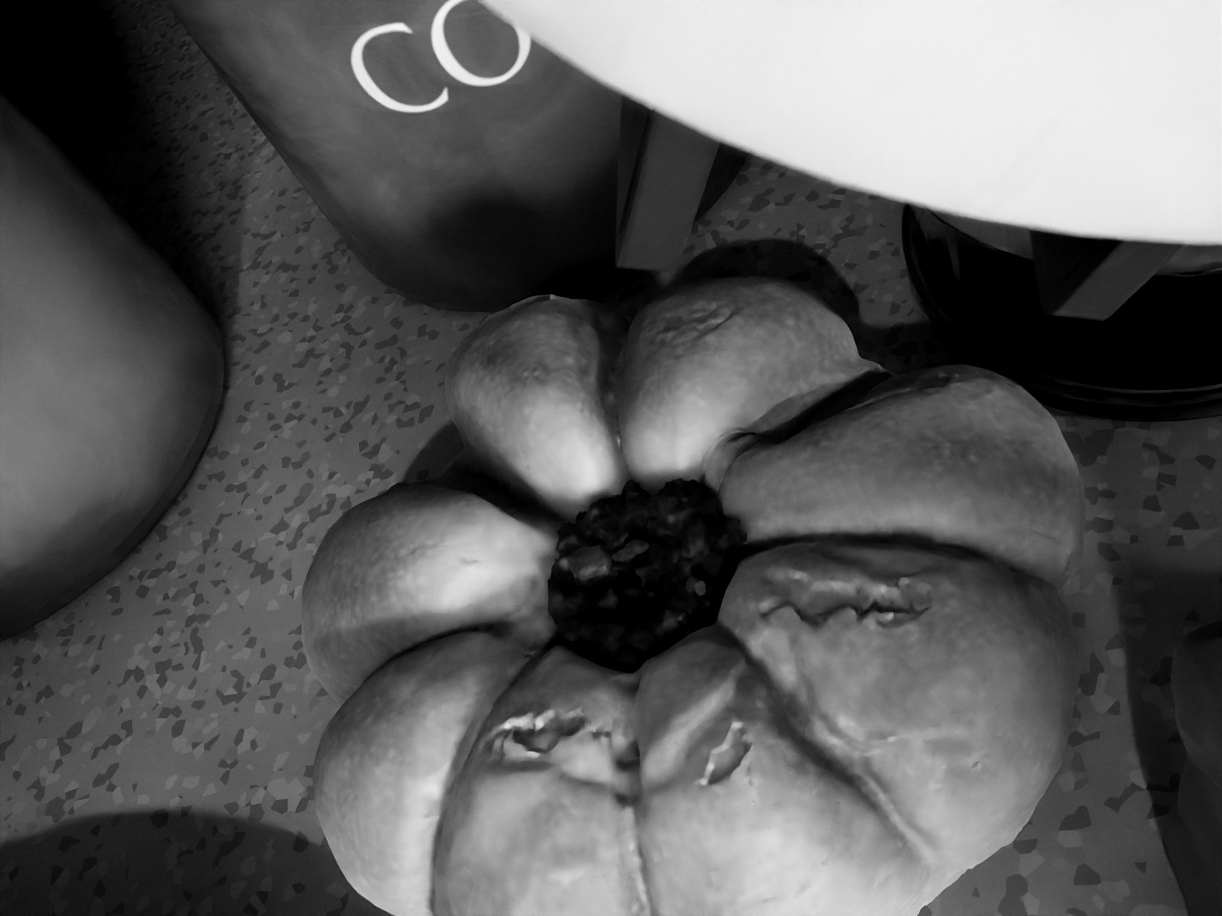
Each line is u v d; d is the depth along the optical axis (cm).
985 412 14.3
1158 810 13.8
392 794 13.5
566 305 17.2
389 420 21.8
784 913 11.9
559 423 15.2
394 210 20.3
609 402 16.1
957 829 12.3
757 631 13.0
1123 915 13.3
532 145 19.0
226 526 21.6
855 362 16.8
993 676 12.3
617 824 12.5
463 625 14.9
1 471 19.3
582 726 12.9
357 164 19.5
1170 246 7.0
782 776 12.0
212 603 20.6
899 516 13.7
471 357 16.6
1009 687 12.3
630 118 7.2
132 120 31.9
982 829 12.3
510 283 21.5
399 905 13.9
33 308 19.1
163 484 21.9
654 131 6.2
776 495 14.1
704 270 21.4
